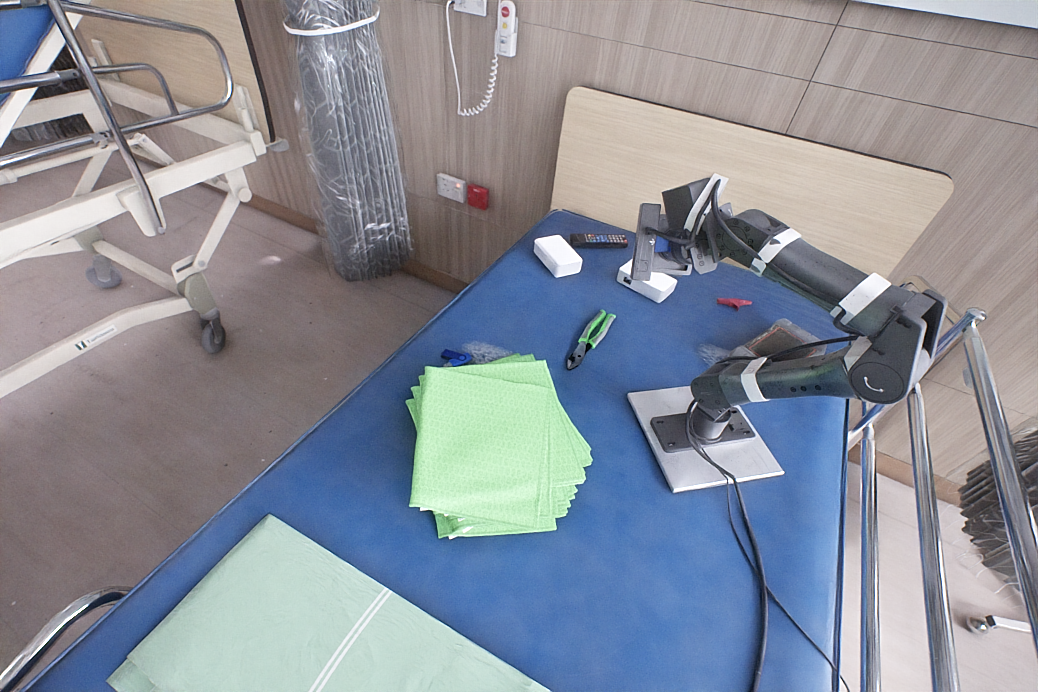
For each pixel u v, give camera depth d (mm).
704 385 799
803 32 1116
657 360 1028
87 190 1931
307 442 820
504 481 692
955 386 1426
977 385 689
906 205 1119
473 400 785
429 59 1629
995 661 1315
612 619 650
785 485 830
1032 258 1159
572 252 1237
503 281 1195
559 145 1454
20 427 1598
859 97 1137
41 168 1491
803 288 591
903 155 1161
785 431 916
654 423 876
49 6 1030
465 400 782
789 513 792
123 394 1727
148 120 1275
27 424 1608
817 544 758
